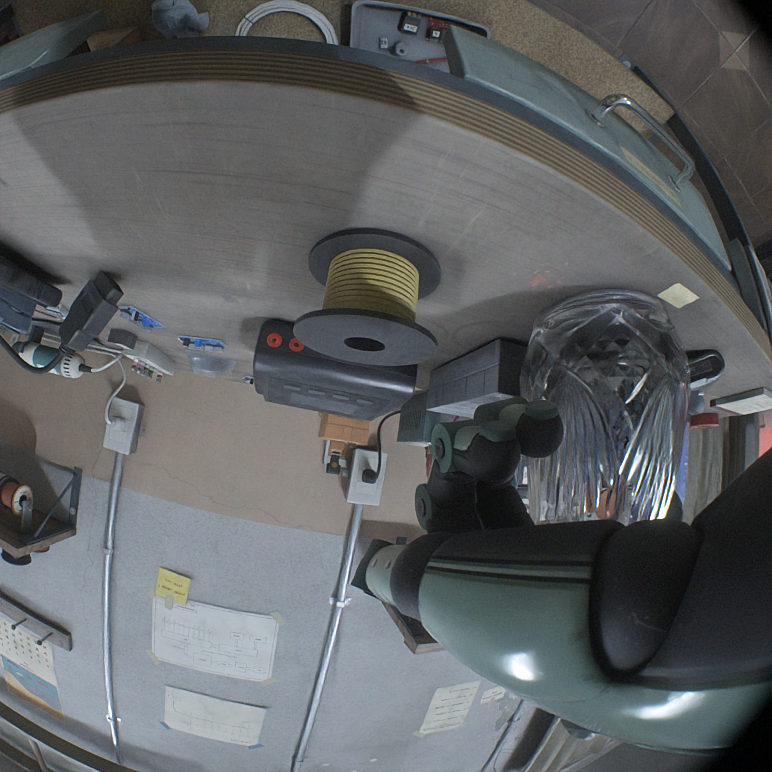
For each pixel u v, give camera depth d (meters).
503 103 0.122
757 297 0.119
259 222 0.156
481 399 0.250
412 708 0.566
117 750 0.407
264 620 0.602
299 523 0.664
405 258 0.159
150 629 0.563
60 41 0.115
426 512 0.081
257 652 0.580
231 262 0.201
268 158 0.113
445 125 0.084
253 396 0.712
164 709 0.501
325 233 0.158
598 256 0.117
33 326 0.473
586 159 0.092
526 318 0.196
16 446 0.613
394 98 0.083
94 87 0.075
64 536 0.542
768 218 0.355
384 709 0.562
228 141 0.105
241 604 0.608
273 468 0.684
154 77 0.077
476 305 0.197
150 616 0.572
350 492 0.651
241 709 0.529
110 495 0.611
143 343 0.476
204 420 0.689
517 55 0.147
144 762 0.420
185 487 0.654
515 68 0.138
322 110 0.088
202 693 0.533
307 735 0.509
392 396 0.293
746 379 0.151
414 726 0.548
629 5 0.191
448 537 0.052
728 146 0.310
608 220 0.095
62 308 0.347
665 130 0.109
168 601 0.584
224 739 0.493
